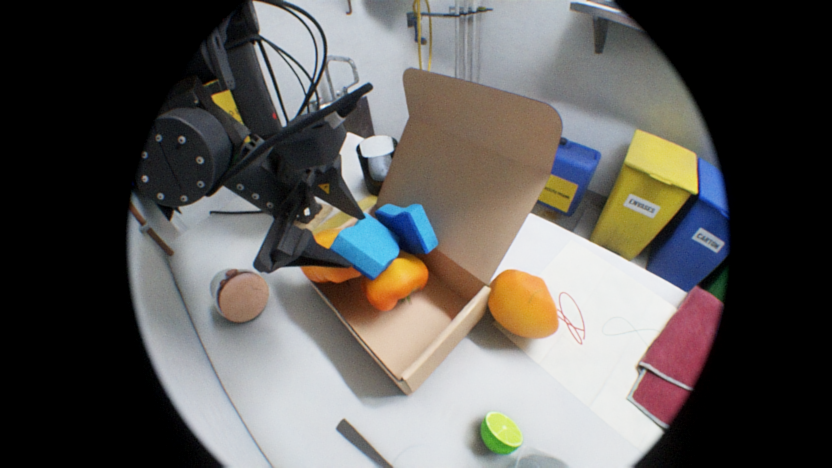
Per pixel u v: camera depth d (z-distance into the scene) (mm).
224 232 556
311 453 293
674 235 1194
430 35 1515
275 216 245
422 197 396
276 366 366
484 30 1592
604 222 1430
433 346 294
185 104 152
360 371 359
